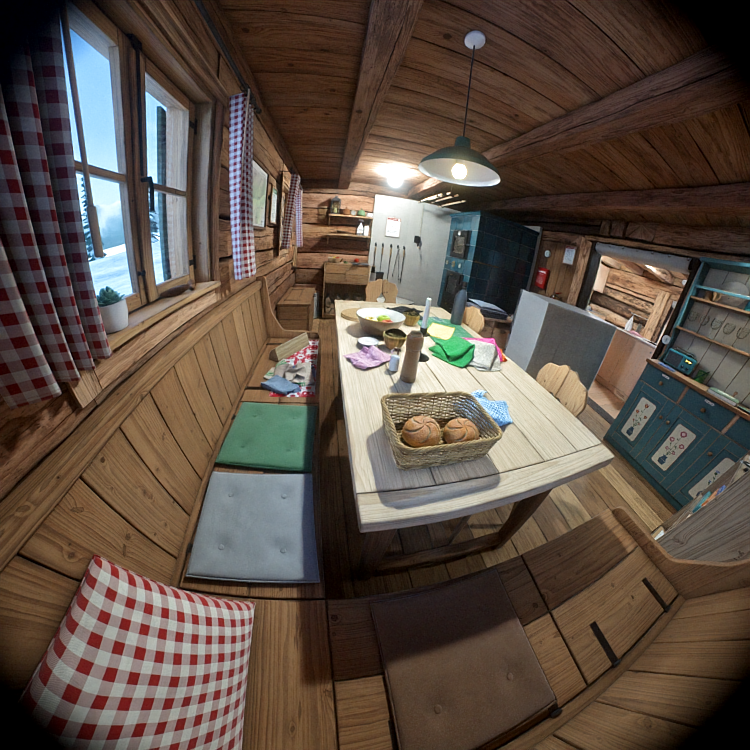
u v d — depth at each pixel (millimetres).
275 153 1439
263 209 1460
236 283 1222
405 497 452
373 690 279
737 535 301
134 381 427
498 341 3232
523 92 649
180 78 356
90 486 267
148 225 490
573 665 276
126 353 419
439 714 231
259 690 250
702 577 302
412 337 762
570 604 404
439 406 658
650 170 758
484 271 3071
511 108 793
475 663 307
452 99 853
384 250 3664
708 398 872
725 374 896
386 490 464
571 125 676
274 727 201
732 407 721
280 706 233
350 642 367
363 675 305
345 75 747
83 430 273
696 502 629
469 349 1024
